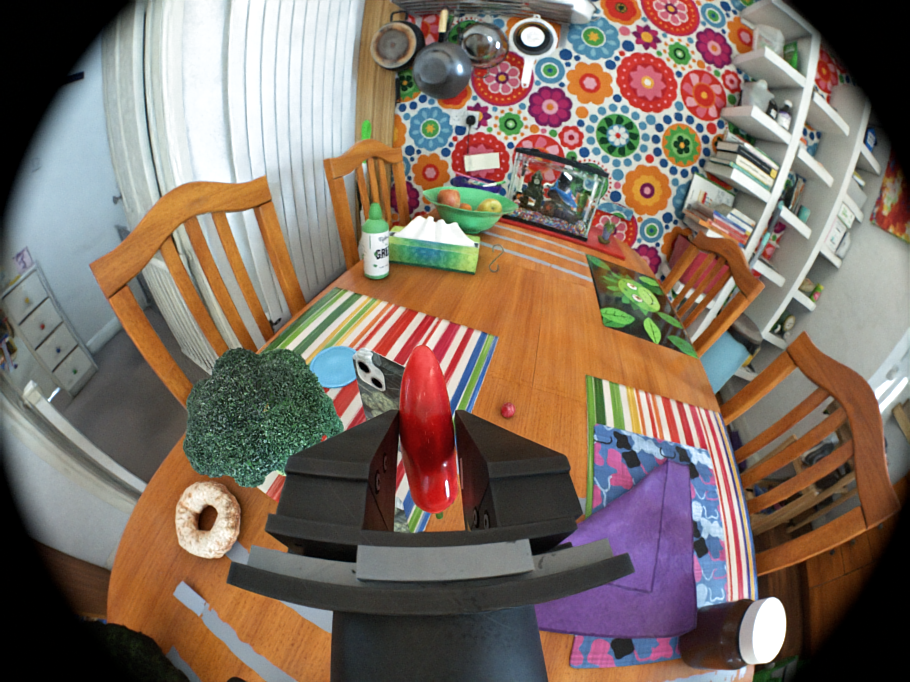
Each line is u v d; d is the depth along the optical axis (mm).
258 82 545
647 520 266
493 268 696
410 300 551
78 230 636
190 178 545
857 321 465
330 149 1065
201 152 547
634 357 513
